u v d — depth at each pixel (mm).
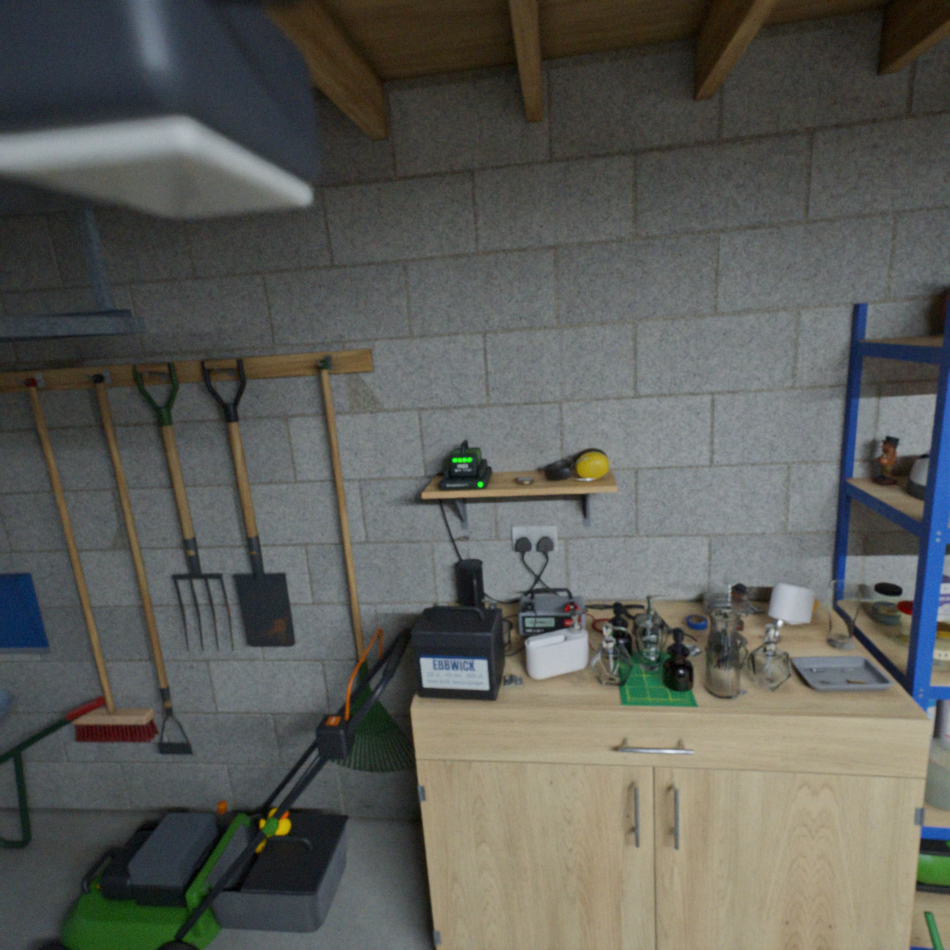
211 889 1842
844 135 1596
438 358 1874
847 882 1485
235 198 495
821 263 1677
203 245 1878
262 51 438
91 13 329
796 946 1550
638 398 1831
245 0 368
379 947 1866
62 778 2494
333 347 1907
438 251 1794
